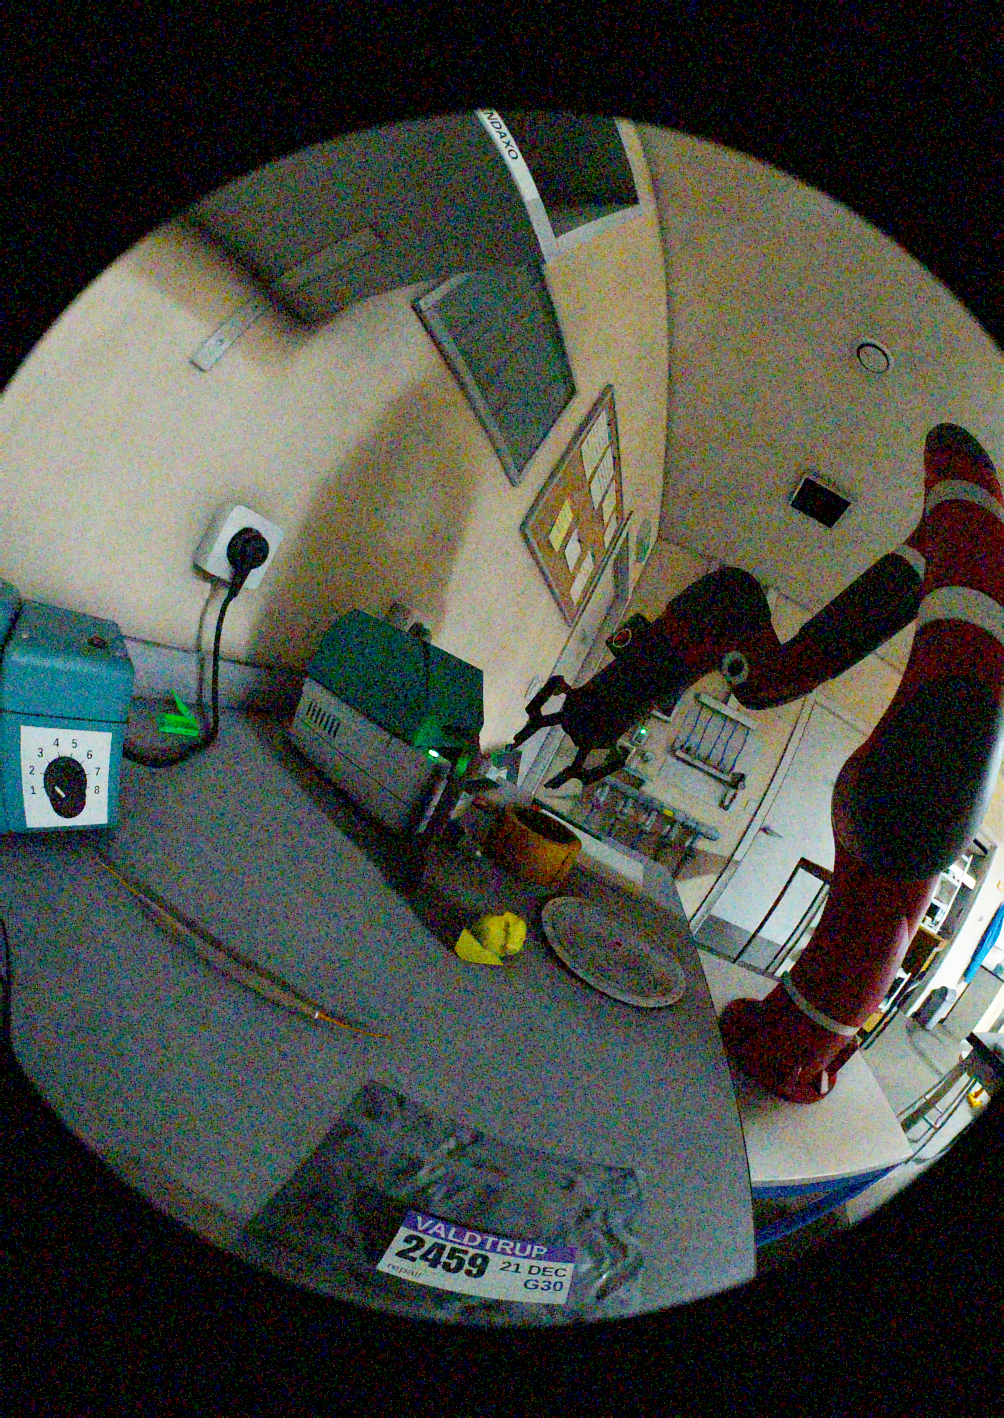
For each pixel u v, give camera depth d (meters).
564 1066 0.139
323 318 0.191
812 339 0.507
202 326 0.101
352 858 0.247
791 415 0.928
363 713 0.323
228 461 0.227
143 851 0.122
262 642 0.381
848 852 0.267
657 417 1.259
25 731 0.053
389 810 0.301
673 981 0.248
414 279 0.131
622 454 1.123
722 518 1.951
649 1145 0.087
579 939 0.272
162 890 0.113
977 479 0.084
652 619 2.594
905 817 0.140
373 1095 0.086
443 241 0.092
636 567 2.361
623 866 0.499
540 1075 0.128
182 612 0.266
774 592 2.287
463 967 0.193
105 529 0.148
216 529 0.240
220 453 0.214
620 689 0.386
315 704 0.339
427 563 0.592
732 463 1.451
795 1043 0.210
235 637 0.342
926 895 0.191
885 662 1.996
